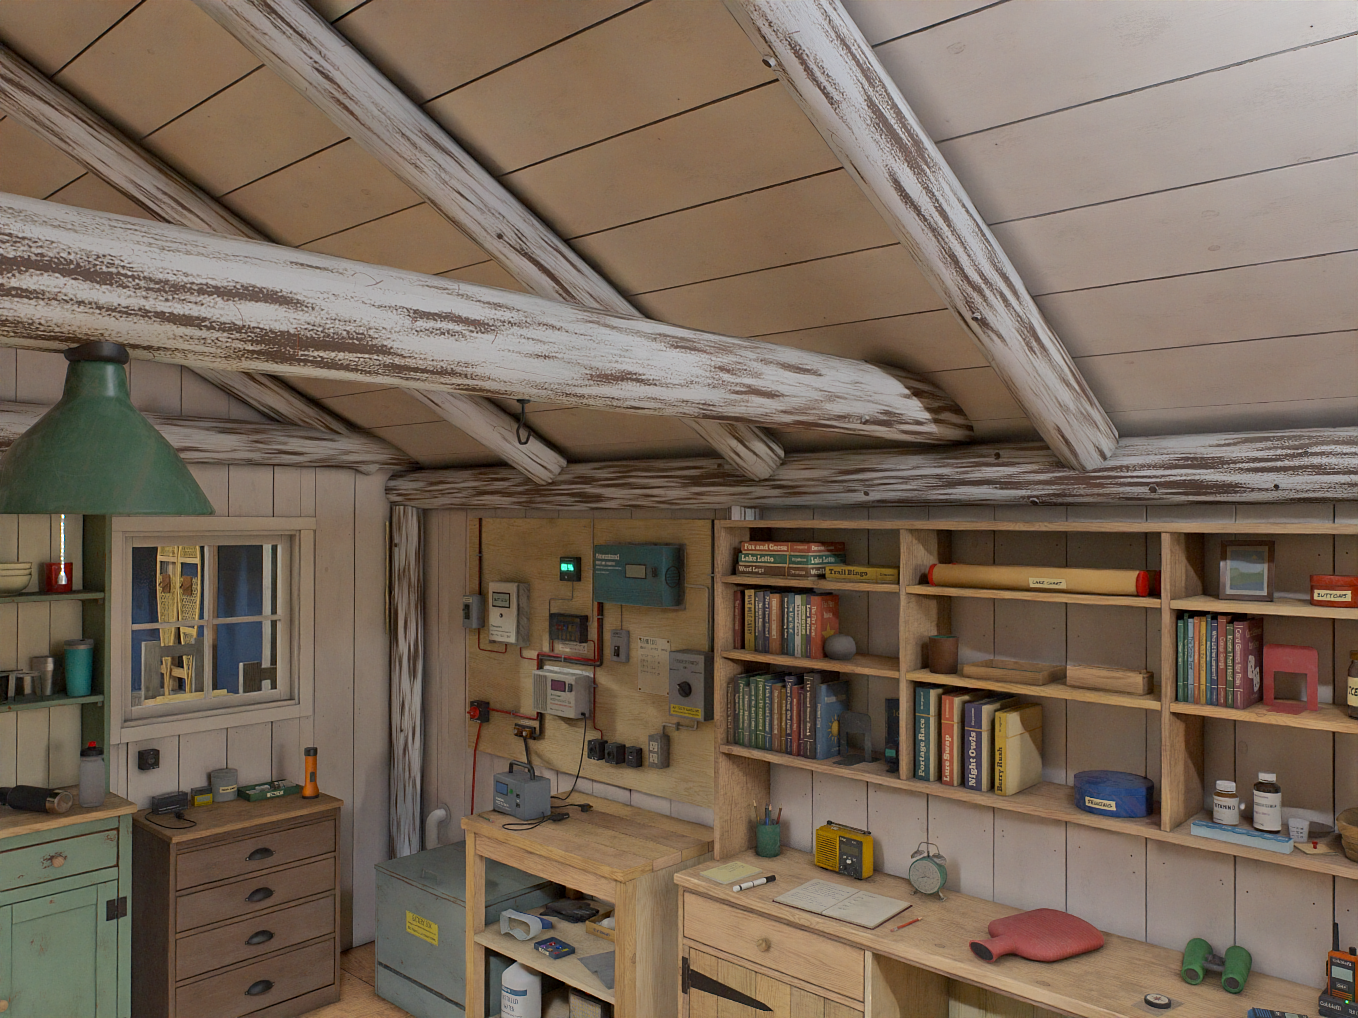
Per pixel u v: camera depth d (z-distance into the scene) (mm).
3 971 3109
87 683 3483
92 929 3294
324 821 3879
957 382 2568
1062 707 2651
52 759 3562
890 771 2760
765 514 3293
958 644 2663
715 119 1998
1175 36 1534
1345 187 1681
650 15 1816
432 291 1531
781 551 2980
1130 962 2391
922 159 1799
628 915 3012
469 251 2739
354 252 2946
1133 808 2349
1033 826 2700
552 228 2517
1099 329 2206
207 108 2519
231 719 4011
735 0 1554
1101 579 2369
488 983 3609
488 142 2289
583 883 3131
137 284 1216
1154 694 2356
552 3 1862
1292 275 1891
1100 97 1673
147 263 1226
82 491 1150
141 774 3783
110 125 2696
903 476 2809
